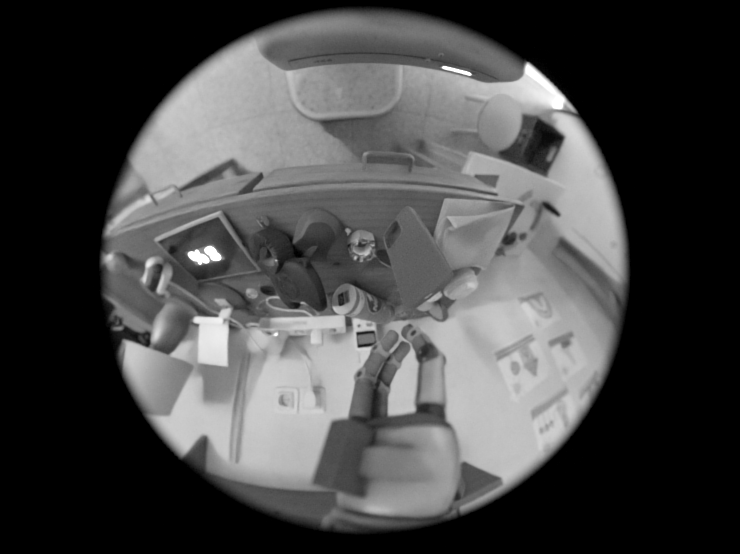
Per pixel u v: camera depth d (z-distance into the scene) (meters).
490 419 0.359
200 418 0.307
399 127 0.713
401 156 0.254
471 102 0.590
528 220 0.686
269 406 0.385
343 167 0.280
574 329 0.539
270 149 0.711
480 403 0.399
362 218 0.259
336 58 0.099
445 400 0.073
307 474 0.268
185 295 0.349
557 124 0.528
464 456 0.295
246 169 0.759
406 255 0.216
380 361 0.133
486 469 0.254
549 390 0.378
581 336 0.505
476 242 0.319
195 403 0.333
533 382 0.413
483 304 0.665
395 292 0.438
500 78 0.097
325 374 0.472
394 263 0.236
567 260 0.665
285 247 0.225
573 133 0.454
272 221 0.238
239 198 0.201
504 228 0.269
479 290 0.719
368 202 0.238
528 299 0.681
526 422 0.325
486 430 0.337
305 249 0.244
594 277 0.492
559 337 0.522
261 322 0.470
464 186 0.256
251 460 0.266
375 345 0.146
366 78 0.395
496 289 0.725
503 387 0.423
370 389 0.111
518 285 0.747
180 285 0.314
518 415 0.348
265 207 0.218
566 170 0.590
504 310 0.642
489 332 0.573
